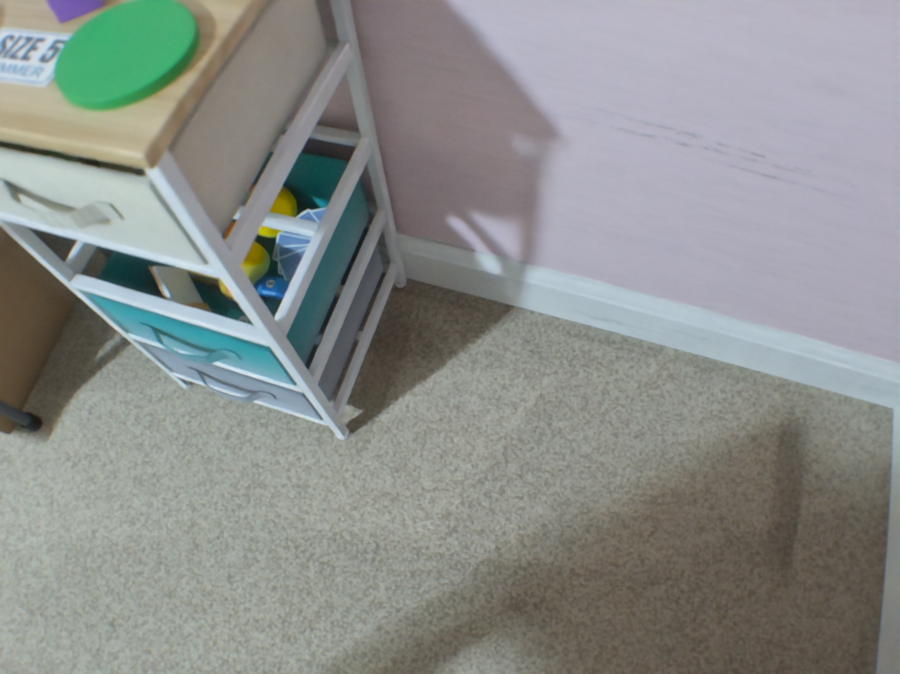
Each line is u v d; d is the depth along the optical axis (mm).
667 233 801
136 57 391
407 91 716
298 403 884
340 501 959
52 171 450
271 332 635
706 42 532
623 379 1022
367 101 715
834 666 817
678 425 985
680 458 962
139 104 385
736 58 536
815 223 688
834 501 918
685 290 903
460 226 942
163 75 383
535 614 878
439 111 731
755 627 850
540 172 775
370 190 928
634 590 884
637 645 851
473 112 715
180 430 1017
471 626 875
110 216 488
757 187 672
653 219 785
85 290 714
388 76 702
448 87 691
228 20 416
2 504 971
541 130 708
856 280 749
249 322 805
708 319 937
